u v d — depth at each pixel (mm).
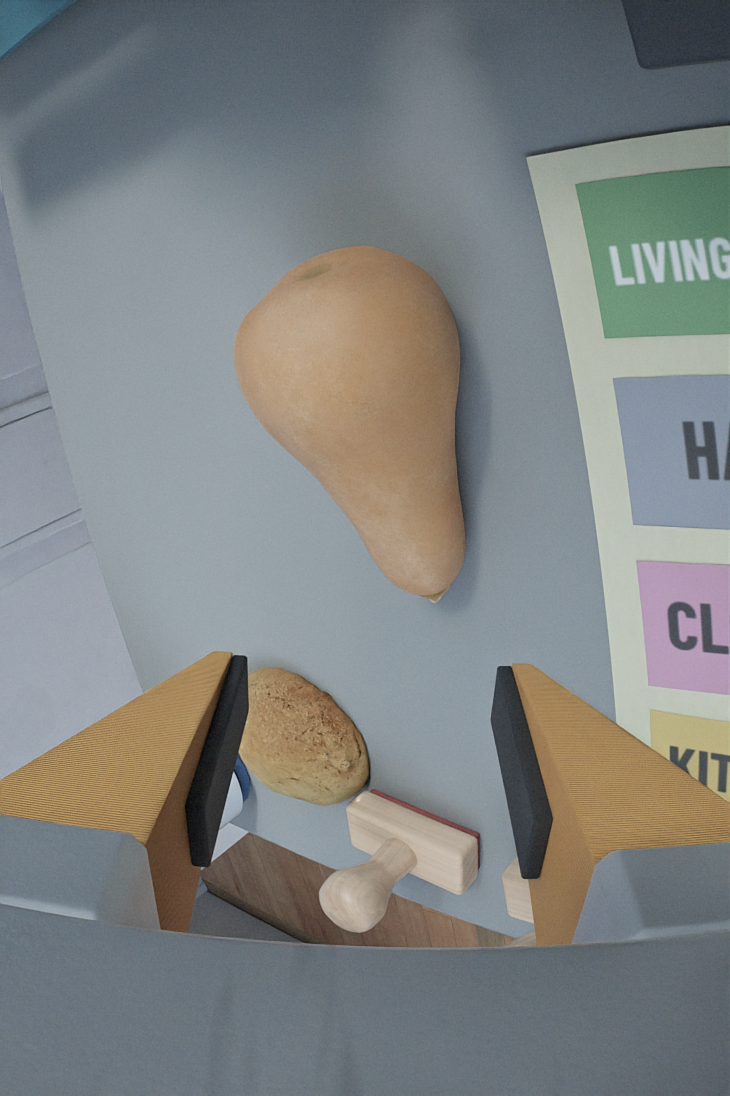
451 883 343
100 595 704
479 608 297
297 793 381
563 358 236
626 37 178
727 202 181
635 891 54
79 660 699
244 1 246
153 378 364
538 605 279
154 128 300
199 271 318
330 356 210
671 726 259
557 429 247
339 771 368
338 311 209
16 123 358
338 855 431
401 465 236
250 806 470
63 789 70
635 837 65
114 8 284
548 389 244
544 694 97
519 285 235
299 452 239
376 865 340
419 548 261
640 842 64
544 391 245
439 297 225
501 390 255
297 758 368
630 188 197
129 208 329
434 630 316
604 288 215
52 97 332
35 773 72
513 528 273
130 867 56
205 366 338
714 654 238
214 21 258
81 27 301
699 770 257
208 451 359
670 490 228
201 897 2523
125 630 478
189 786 81
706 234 189
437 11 207
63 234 367
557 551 266
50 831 58
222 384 336
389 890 334
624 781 75
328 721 366
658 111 184
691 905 52
